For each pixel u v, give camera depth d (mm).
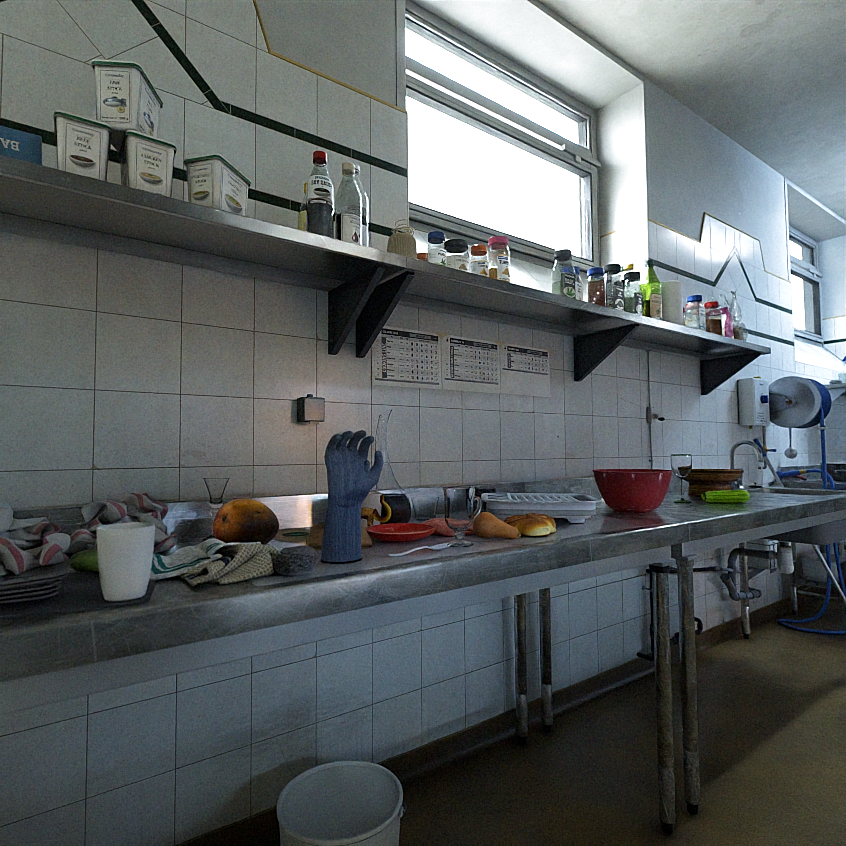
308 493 1655
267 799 1540
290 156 1669
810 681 2558
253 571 947
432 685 1899
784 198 3984
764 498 2414
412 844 1518
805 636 3170
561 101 2955
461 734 1960
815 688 2483
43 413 1270
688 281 3082
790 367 3893
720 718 2214
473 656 2016
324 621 944
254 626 833
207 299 1503
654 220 2910
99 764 1305
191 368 1470
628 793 1736
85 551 1020
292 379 1641
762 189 3759
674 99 3094
